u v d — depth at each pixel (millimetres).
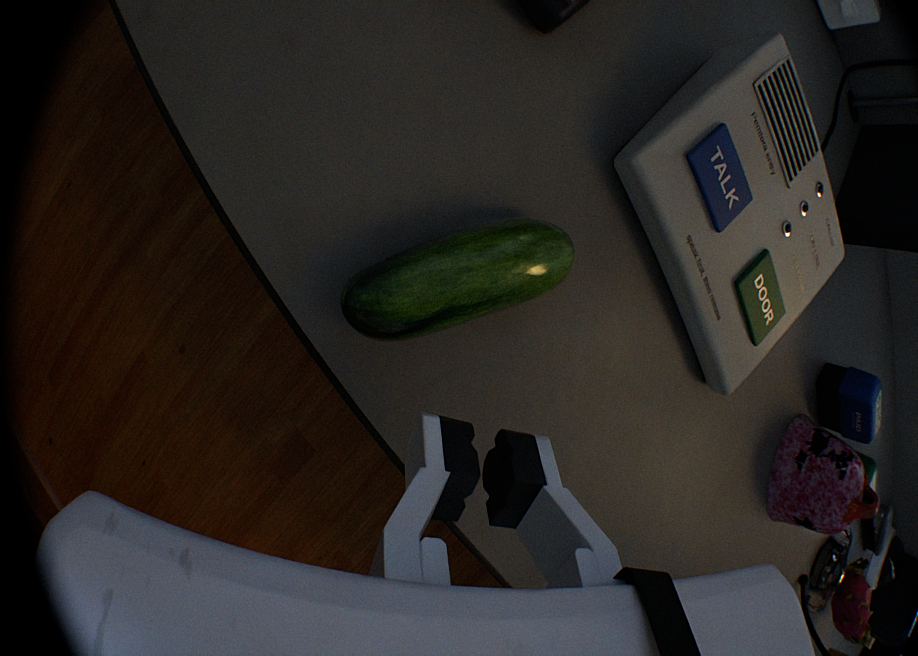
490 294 178
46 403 698
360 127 178
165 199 809
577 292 227
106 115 703
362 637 64
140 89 735
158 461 859
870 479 307
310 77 167
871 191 297
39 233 649
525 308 217
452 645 69
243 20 150
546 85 207
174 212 823
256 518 973
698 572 301
